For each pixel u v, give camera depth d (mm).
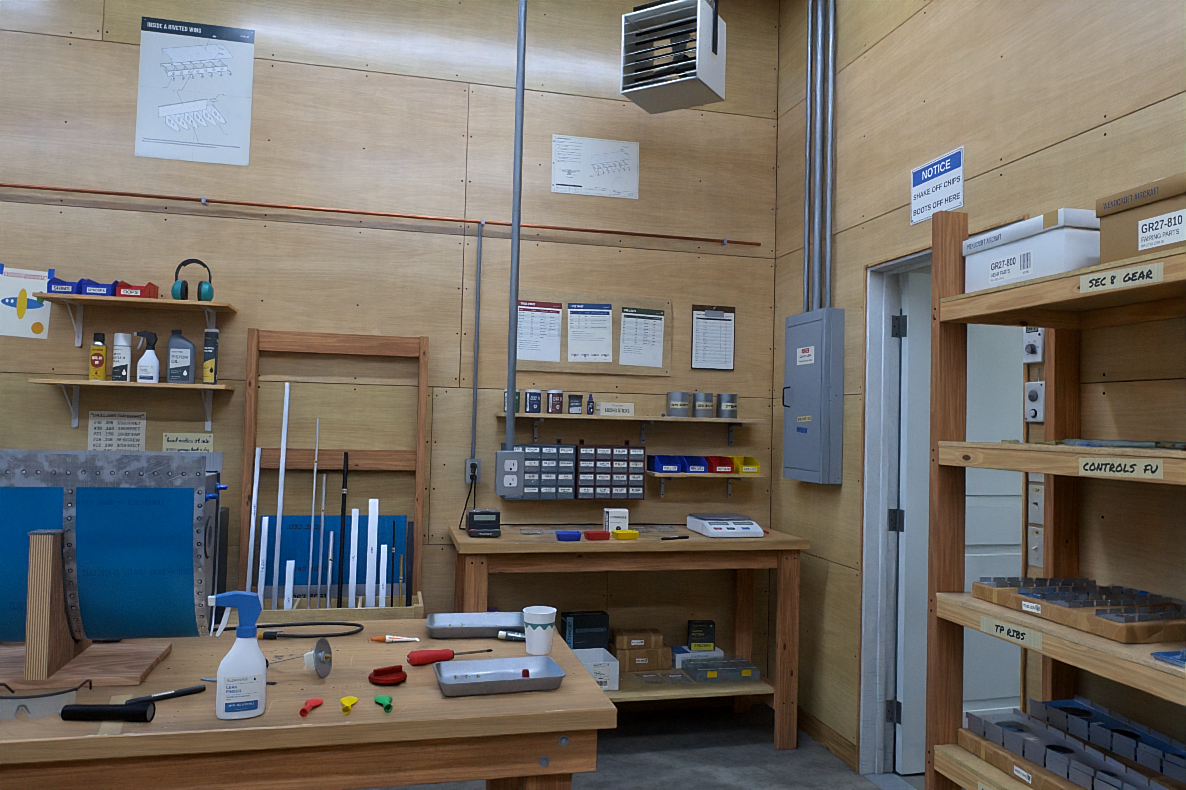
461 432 3875
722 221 4207
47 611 1570
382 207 3818
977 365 3485
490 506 3897
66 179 3516
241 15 3697
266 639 1957
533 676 1722
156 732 1370
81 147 3533
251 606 1463
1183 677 1517
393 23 3851
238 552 3635
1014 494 3519
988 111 2749
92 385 3408
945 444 2197
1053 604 1898
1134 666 1619
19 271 3464
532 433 3953
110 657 1718
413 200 3851
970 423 3469
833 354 3571
